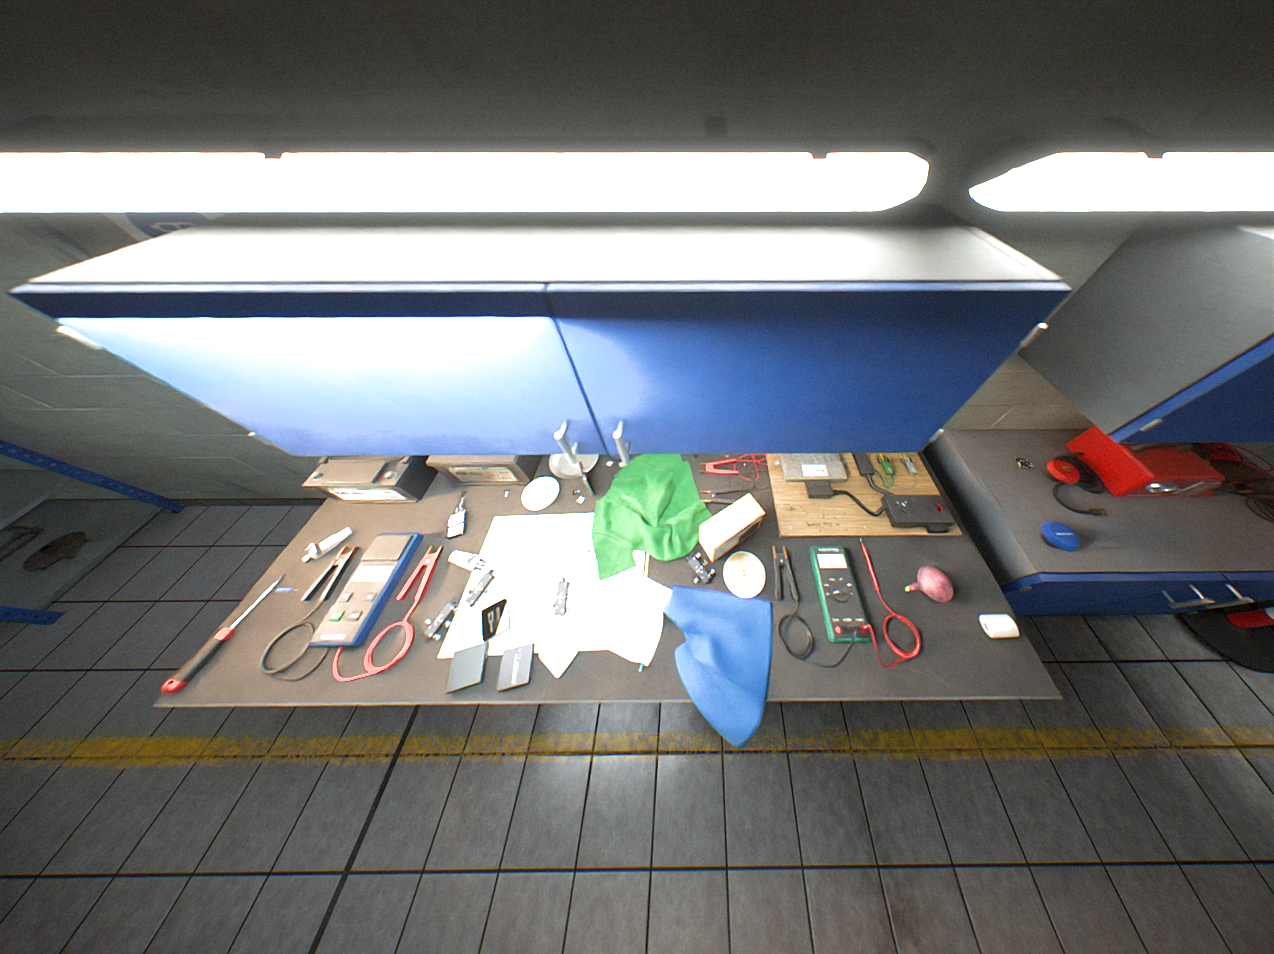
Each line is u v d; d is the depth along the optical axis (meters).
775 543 1.001
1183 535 1.004
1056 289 0.432
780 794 1.082
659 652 0.817
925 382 0.563
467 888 0.959
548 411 0.616
